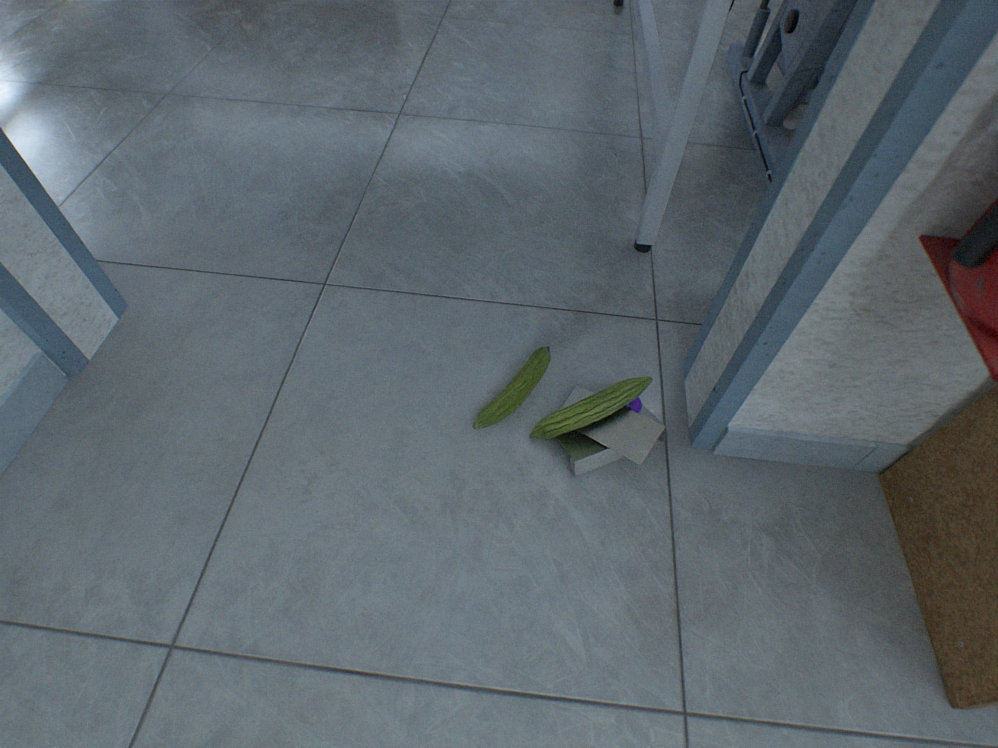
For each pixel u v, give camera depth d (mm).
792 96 1240
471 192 1188
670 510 771
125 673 621
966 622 629
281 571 698
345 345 922
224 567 698
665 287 1039
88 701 603
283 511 746
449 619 673
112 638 642
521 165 1257
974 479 642
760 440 783
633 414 798
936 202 471
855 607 701
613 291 1026
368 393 867
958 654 635
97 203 1117
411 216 1131
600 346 945
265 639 650
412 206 1151
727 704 630
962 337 595
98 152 1224
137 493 751
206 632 651
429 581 700
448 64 1541
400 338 936
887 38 440
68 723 590
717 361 762
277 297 981
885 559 741
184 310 953
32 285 762
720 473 809
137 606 665
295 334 932
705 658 659
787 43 1235
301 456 796
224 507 745
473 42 1633
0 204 701
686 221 1162
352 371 891
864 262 530
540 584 703
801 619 690
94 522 724
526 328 962
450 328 954
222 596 677
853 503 789
